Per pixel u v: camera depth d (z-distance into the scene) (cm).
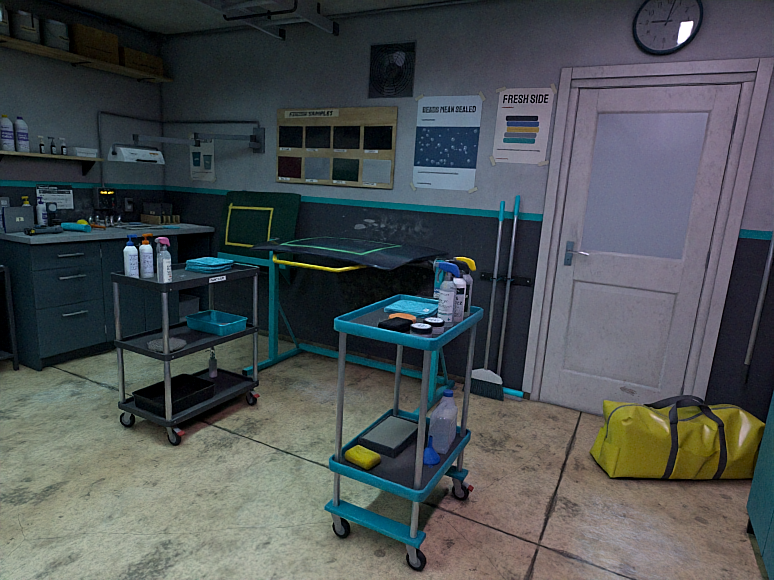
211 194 435.9
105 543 182.2
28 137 348.2
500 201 319.8
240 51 396.6
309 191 387.3
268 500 212.1
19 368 333.6
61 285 332.7
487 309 335.4
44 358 336.7
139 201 441.6
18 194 356.3
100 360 355.9
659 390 295.9
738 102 256.9
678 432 239.7
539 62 296.0
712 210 269.2
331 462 185.1
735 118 257.4
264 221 395.0
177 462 236.0
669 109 271.0
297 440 262.5
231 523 196.7
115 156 374.2
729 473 243.6
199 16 370.9
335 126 365.6
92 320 355.5
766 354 266.9
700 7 253.1
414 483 171.7
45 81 361.0
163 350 237.6
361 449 193.1
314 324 405.9
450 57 320.0
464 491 217.9
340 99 361.8
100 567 171.1
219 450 248.4
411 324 168.6
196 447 249.9
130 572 169.7
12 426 259.4
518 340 328.9
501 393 326.7
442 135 330.4
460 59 317.2
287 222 385.1
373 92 355.8
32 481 215.4
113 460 234.5
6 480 215.0
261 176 406.9
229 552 181.4
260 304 429.8
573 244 304.5
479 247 331.1
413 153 342.2
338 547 187.2
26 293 322.2
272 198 394.0
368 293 377.1
